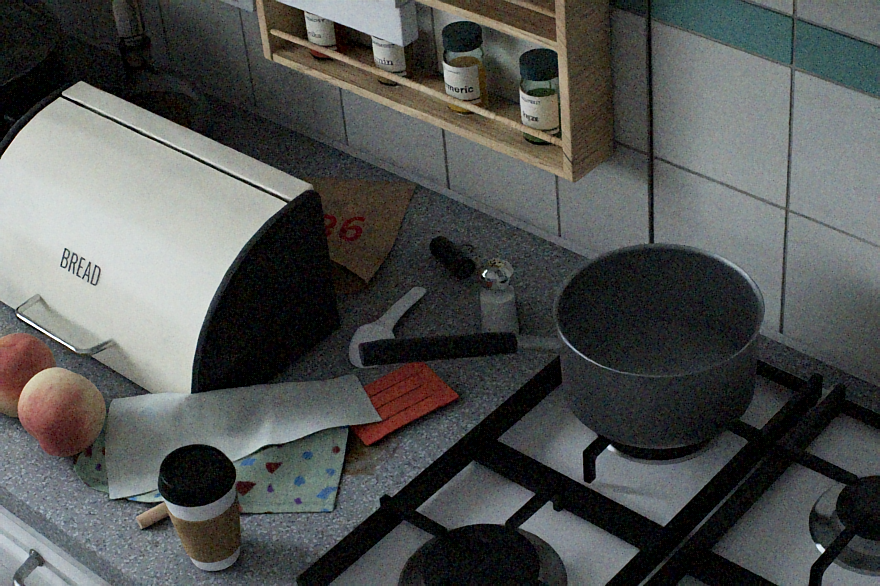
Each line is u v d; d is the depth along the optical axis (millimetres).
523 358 1669
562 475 1515
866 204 1495
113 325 1659
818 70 1452
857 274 1547
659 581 1385
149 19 2110
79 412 1564
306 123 2003
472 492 1525
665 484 1512
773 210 1577
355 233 1846
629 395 1450
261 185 1635
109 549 1511
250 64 2016
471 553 1432
